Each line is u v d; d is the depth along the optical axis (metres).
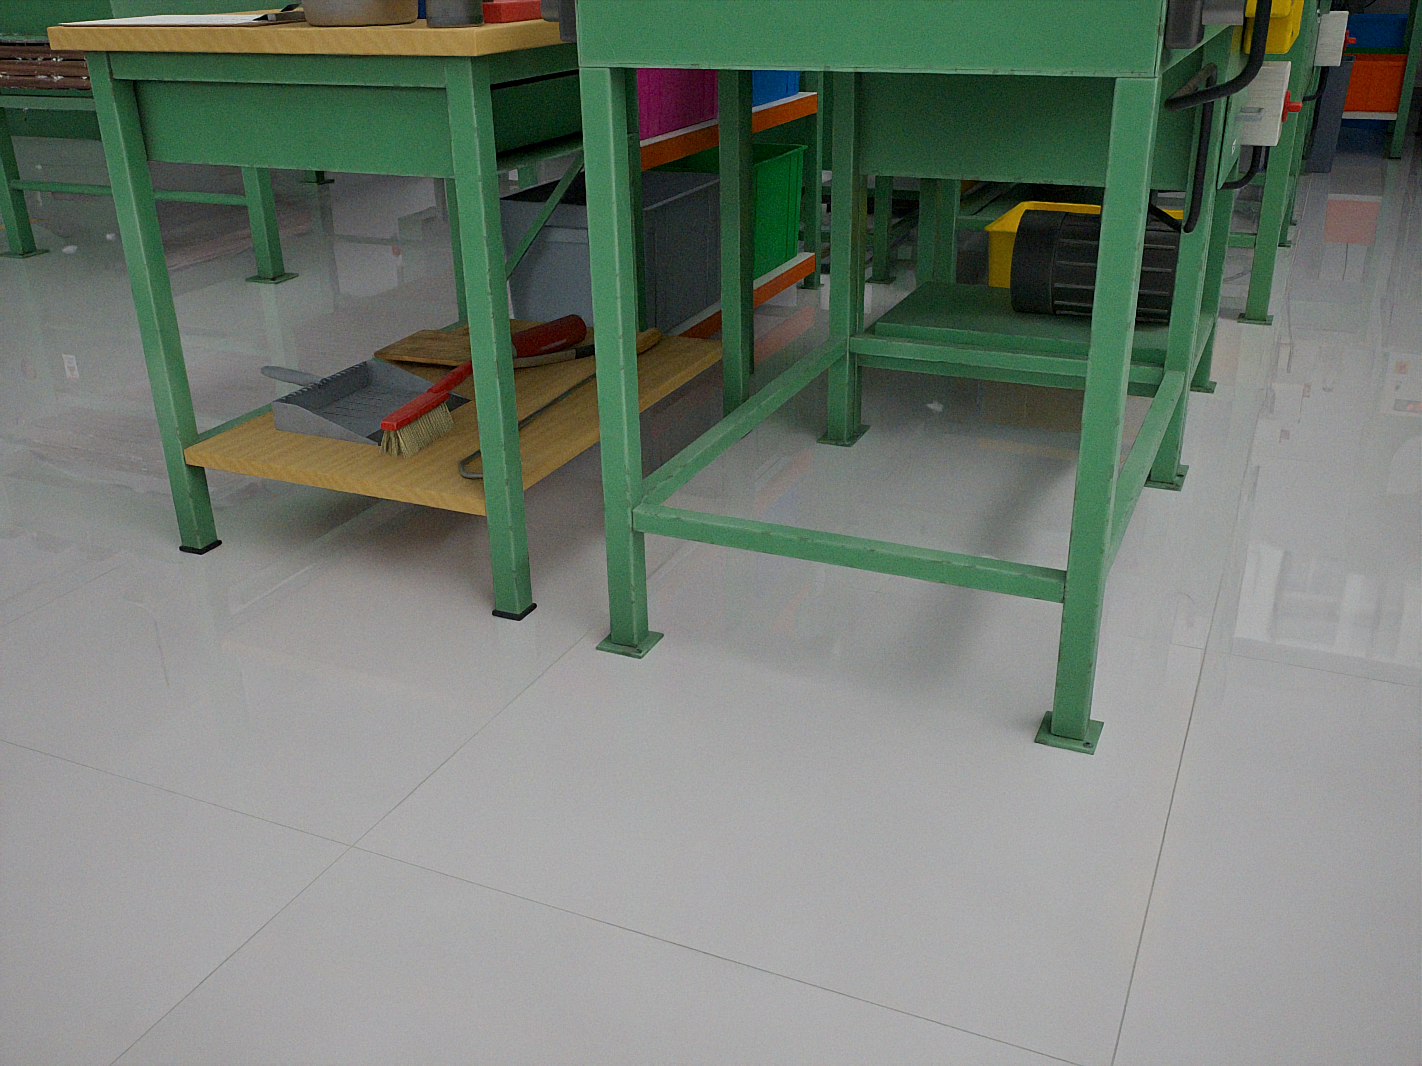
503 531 1.861
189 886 1.383
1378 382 2.825
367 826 1.471
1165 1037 1.166
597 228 1.594
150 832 1.469
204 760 1.597
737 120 2.350
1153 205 2.331
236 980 1.255
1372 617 1.866
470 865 1.405
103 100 1.867
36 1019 1.214
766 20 1.414
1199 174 2.082
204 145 1.883
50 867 1.416
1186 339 2.211
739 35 1.433
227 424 2.180
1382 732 1.600
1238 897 1.333
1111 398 1.414
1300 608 1.895
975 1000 1.212
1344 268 3.771
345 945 1.296
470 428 2.134
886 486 2.348
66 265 4.157
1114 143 1.317
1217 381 2.853
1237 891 1.341
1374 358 2.982
